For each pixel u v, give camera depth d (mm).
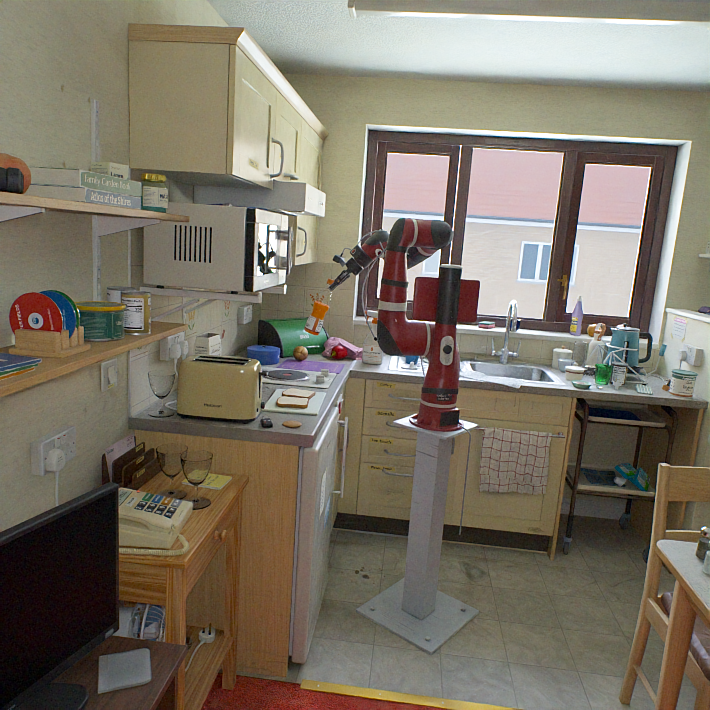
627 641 2380
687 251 3202
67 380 1579
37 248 1407
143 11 1814
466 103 3187
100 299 1686
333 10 2312
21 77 1302
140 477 1745
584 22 2261
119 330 1479
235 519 1841
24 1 1291
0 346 1309
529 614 2514
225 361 1986
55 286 1490
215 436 1921
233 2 2301
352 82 3229
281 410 2109
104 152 1663
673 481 1902
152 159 1793
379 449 2969
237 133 1792
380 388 2913
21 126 1315
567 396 2801
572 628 2439
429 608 2439
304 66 3094
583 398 2969
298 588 2018
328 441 2175
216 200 2303
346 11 2313
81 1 1496
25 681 1096
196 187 2303
